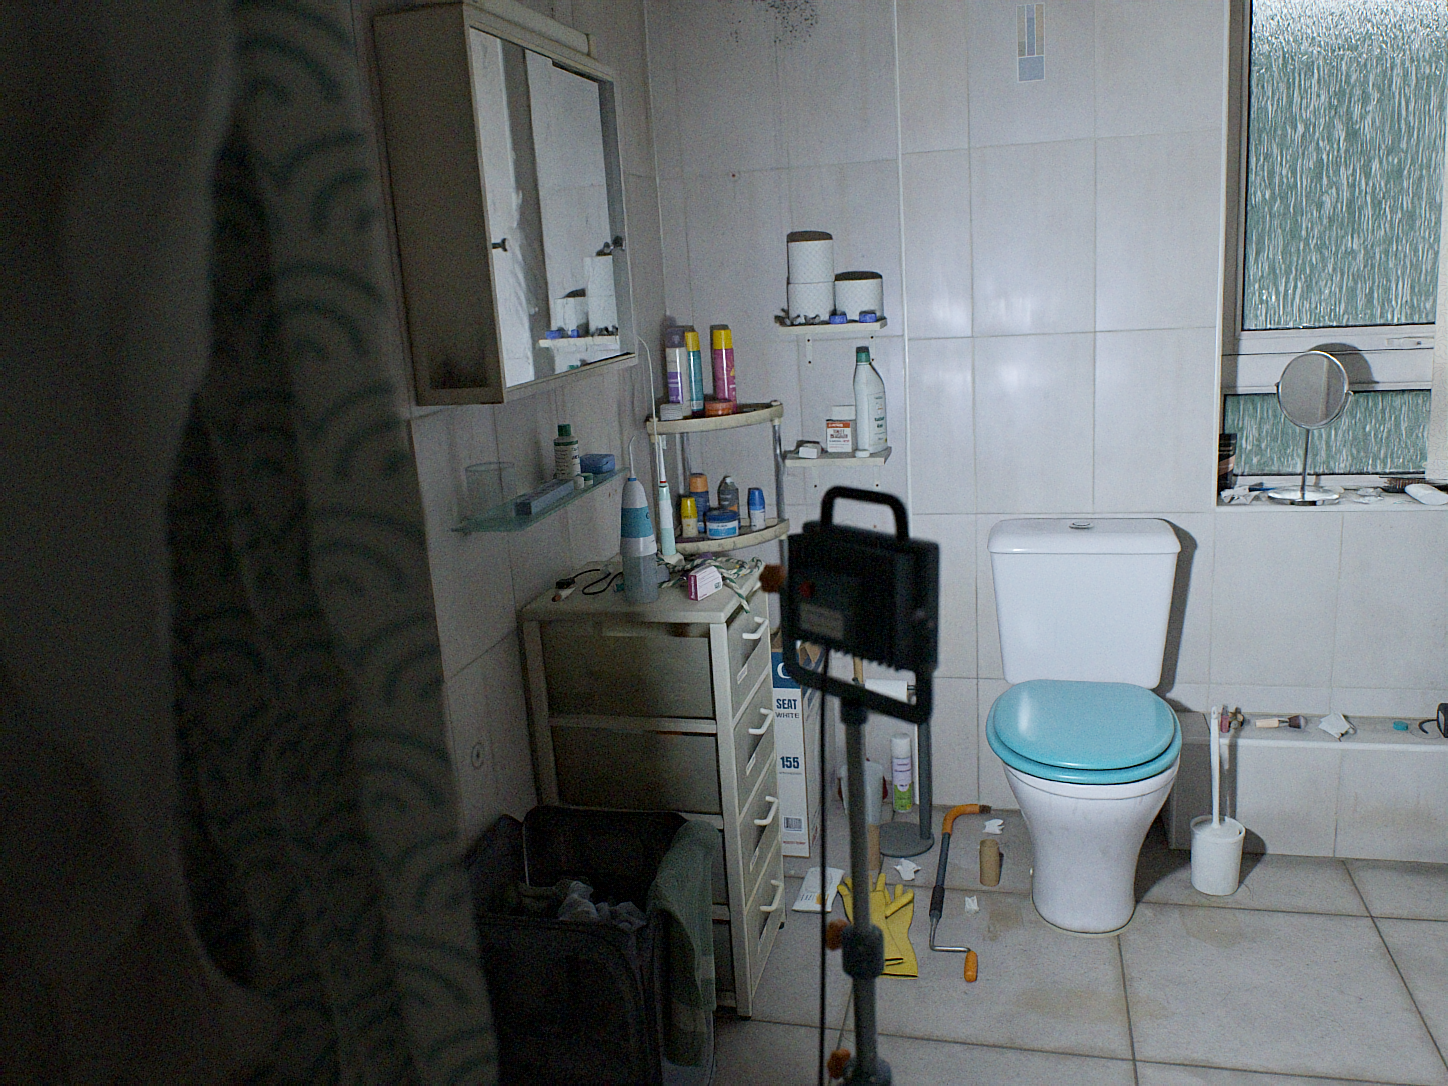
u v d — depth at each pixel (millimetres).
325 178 703
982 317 2587
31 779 891
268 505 771
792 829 2678
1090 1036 2007
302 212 701
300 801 840
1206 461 2537
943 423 2668
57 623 685
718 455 2956
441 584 1776
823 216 2739
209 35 589
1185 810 2580
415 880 804
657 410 2823
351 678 777
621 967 1597
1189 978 2145
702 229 2822
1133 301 2495
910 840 2709
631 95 2637
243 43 671
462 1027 831
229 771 844
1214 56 2336
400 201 1632
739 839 2026
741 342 2867
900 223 2582
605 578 2183
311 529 759
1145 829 2197
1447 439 2483
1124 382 2542
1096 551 2445
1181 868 2529
